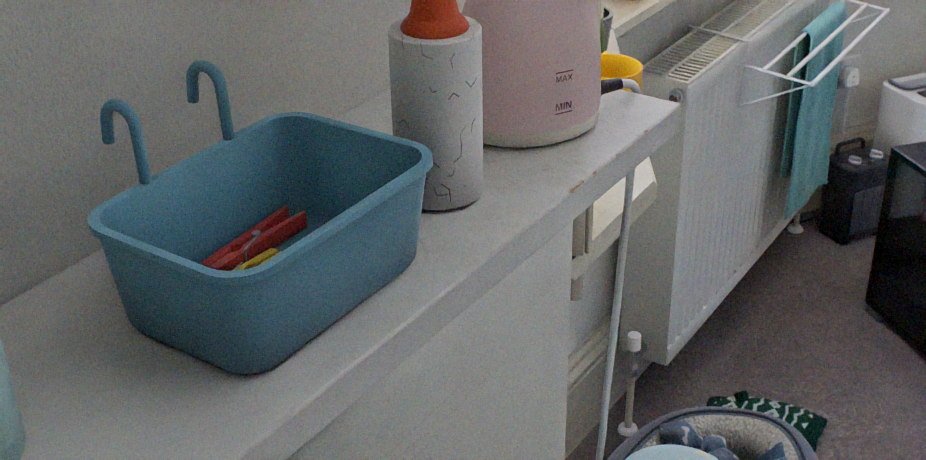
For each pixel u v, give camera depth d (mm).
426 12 636
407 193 592
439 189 672
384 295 604
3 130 577
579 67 737
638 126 781
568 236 1169
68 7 591
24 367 552
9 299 607
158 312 550
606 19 1640
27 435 507
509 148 754
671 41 2300
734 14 2387
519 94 731
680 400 2495
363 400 928
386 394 955
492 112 740
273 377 544
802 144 2561
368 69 822
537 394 1206
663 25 2247
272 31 728
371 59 822
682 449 1034
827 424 2411
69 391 536
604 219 1271
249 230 637
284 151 656
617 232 1288
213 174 616
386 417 965
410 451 1013
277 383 540
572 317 2237
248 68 718
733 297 2843
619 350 2430
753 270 2951
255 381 541
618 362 2443
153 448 500
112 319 588
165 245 596
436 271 624
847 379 2544
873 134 3200
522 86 728
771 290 2867
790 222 3163
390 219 587
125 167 654
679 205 2183
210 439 505
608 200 1309
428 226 667
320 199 663
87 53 609
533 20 717
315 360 555
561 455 1304
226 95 614
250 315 519
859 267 2953
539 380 1201
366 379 564
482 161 687
